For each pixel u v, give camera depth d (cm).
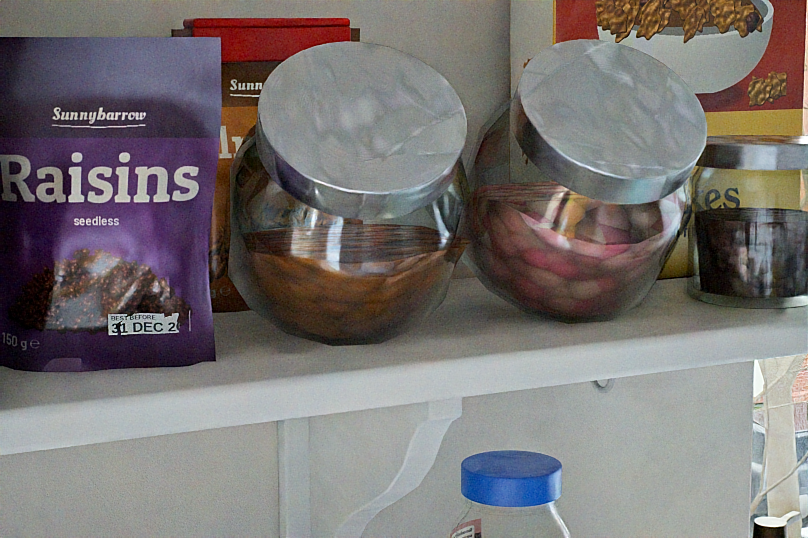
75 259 63.1
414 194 63.8
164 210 63.5
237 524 84.8
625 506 96.5
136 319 64.1
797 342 74.8
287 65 66.8
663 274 87.1
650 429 96.5
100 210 62.9
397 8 84.8
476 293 83.2
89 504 80.8
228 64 77.3
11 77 64.2
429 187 64.1
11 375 64.0
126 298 63.6
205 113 65.4
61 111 64.6
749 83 87.9
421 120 65.8
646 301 80.4
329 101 65.8
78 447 80.1
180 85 65.0
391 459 74.9
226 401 61.8
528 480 80.2
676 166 68.9
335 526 82.0
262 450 84.8
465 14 86.7
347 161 63.7
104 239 63.0
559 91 70.5
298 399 63.3
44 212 63.3
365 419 77.3
